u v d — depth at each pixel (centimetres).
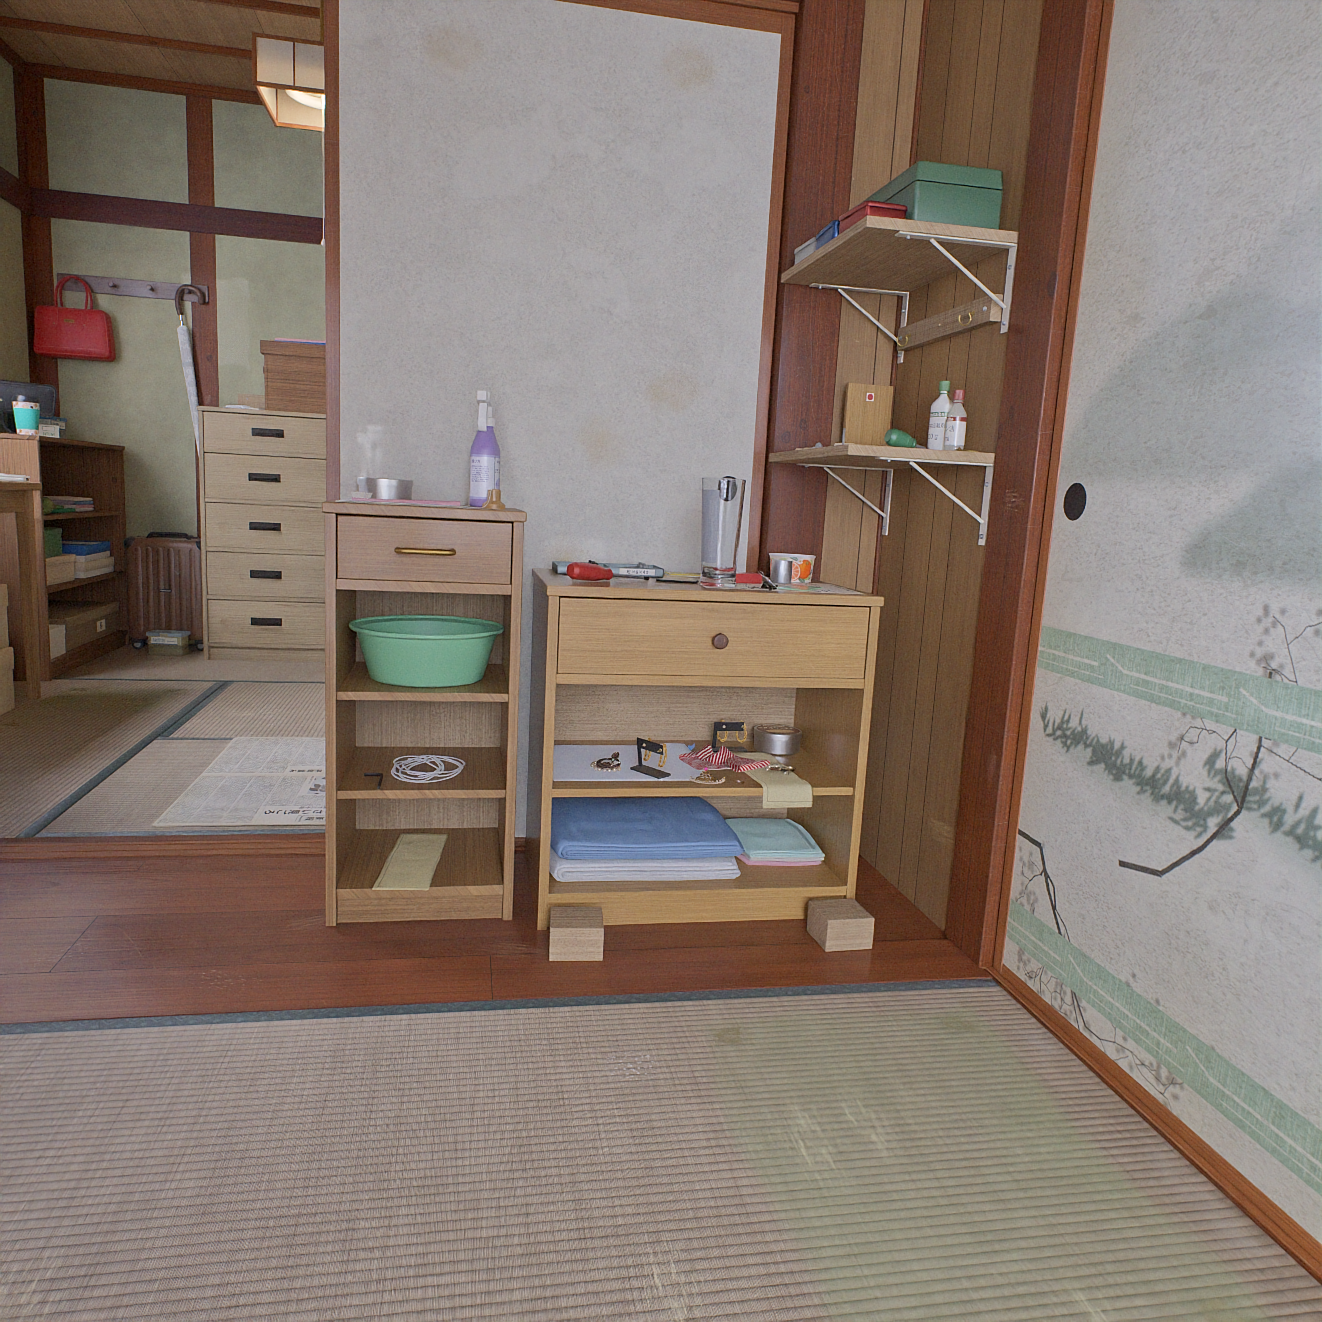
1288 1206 110.9
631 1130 123.4
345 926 175.8
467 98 191.6
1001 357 170.5
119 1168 112.1
